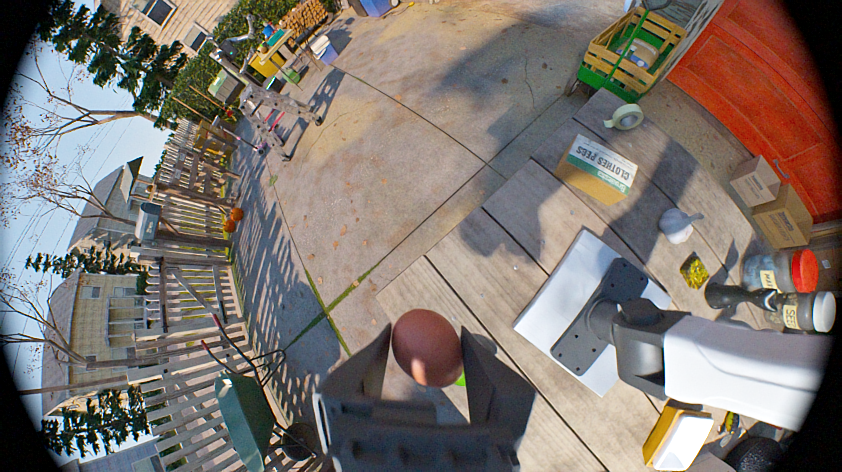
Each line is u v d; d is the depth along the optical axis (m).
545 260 0.272
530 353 0.251
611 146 0.261
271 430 0.881
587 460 0.164
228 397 1.000
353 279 1.315
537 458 0.197
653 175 0.221
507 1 1.381
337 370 0.083
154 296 1.025
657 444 0.109
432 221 1.194
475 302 0.298
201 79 2.452
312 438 1.108
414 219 1.240
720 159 0.534
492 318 0.284
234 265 2.037
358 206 1.424
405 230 1.247
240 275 1.932
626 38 0.696
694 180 0.184
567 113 1.005
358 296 1.274
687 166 0.192
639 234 0.221
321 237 1.503
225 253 2.108
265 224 1.878
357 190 1.460
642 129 0.235
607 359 0.193
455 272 0.319
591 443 0.172
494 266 0.299
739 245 0.127
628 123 0.235
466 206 1.137
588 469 0.157
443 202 1.193
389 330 0.136
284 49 2.904
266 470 0.826
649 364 0.092
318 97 2.053
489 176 1.121
